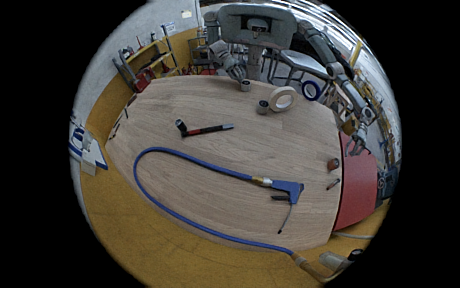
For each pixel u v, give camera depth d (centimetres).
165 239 14.7
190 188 30.5
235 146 35.9
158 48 99.0
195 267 9.4
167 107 45.1
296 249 19.6
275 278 7.3
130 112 47.8
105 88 43.2
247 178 29.9
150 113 44.6
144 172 32.0
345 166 31.1
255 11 19.3
